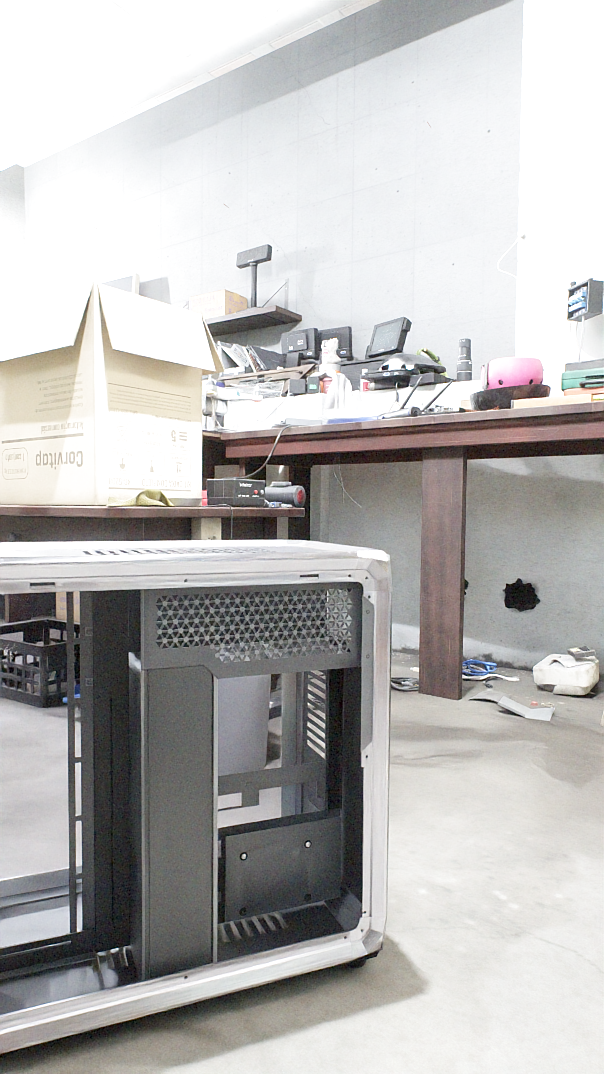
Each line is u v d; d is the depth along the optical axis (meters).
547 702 1.996
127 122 4.236
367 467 2.716
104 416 1.599
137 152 4.196
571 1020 0.753
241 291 3.773
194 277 3.968
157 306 1.696
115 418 1.623
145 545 0.961
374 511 2.706
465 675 2.262
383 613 0.803
